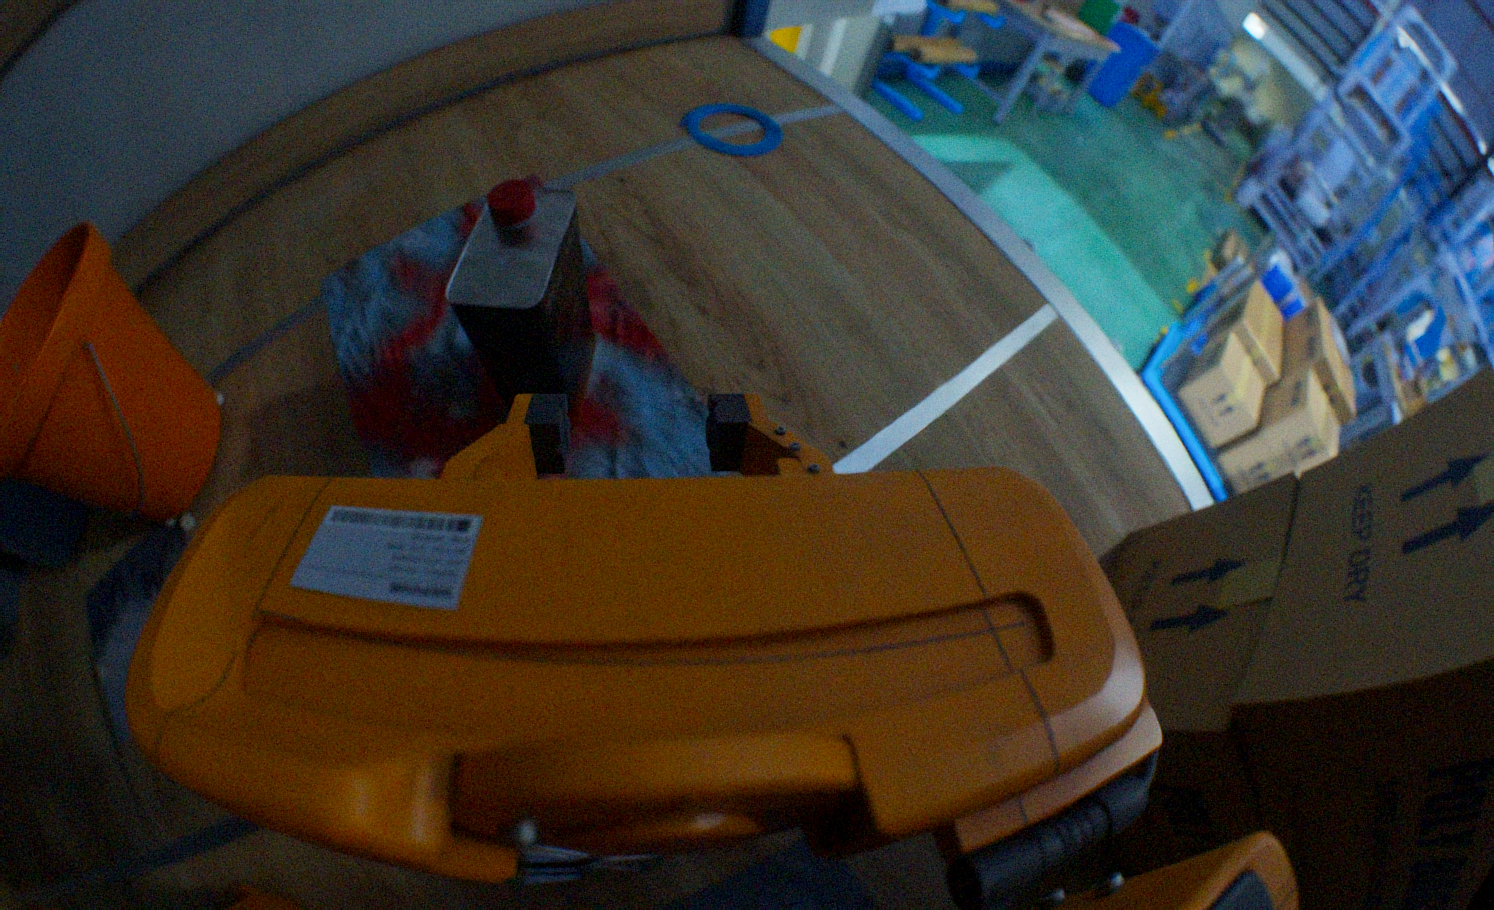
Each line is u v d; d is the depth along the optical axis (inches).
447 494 3.42
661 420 18.29
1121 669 2.57
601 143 24.34
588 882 11.53
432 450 16.53
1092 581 3.24
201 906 5.80
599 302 19.96
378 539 2.96
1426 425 4.36
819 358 20.43
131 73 7.61
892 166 27.11
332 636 2.39
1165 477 21.22
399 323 18.34
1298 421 39.99
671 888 11.83
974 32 93.78
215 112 13.86
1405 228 78.49
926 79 99.79
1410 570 3.35
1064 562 3.41
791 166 25.45
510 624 2.67
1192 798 7.78
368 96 20.39
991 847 2.10
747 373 19.66
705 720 2.44
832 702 2.57
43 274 5.87
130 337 8.84
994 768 2.11
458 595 2.75
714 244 22.16
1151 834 9.84
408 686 2.28
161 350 10.87
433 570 2.86
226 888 7.05
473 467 4.13
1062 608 3.04
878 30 60.53
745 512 3.64
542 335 11.98
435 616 2.61
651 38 29.09
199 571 2.20
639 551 3.25
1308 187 109.61
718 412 5.33
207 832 8.02
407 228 20.48
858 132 28.19
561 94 26.15
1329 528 7.28
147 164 12.16
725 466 5.57
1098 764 2.44
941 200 26.51
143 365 9.63
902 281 23.02
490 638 2.57
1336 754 3.43
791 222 23.49
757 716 2.48
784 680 2.68
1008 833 2.15
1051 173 91.54
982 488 4.11
